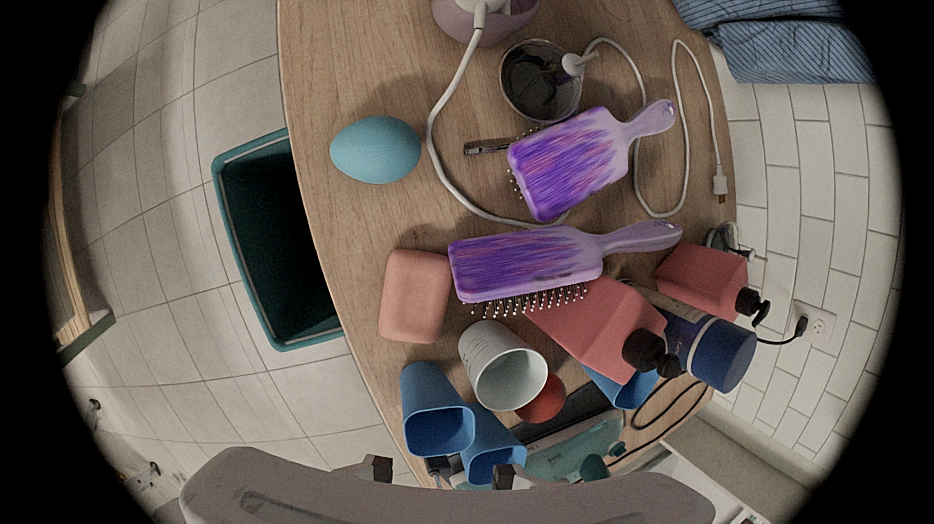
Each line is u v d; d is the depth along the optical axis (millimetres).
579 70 245
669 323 302
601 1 350
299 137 285
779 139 349
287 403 1200
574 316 302
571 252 303
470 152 326
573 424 426
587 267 282
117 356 847
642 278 429
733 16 284
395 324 312
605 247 307
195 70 877
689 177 433
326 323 564
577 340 280
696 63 409
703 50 418
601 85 366
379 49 292
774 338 412
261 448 1179
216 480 63
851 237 228
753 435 436
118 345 853
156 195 904
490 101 332
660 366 222
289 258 756
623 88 376
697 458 511
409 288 312
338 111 292
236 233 465
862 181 190
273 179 771
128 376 878
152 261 928
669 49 393
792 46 206
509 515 89
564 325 306
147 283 925
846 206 233
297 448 1237
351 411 1291
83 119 610
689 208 441
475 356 304
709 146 441
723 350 228
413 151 270
